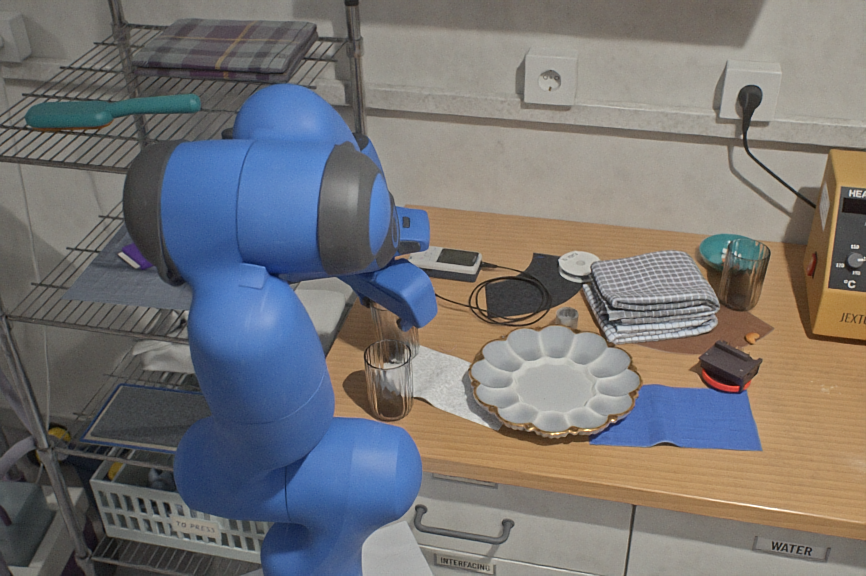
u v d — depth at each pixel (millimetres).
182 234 767
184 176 762
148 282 1541
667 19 1548
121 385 1759
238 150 772
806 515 1206
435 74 1694
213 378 783
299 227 753
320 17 1682
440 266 1625
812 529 1217
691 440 1313
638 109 1618
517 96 1666
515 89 1675
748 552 1310
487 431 1337
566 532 1369
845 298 1419
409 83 1715
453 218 1802
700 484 1249
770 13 1507
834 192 1419
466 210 1824
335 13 1672
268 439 843
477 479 1304
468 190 1812
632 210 1757
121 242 1641
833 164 1458
